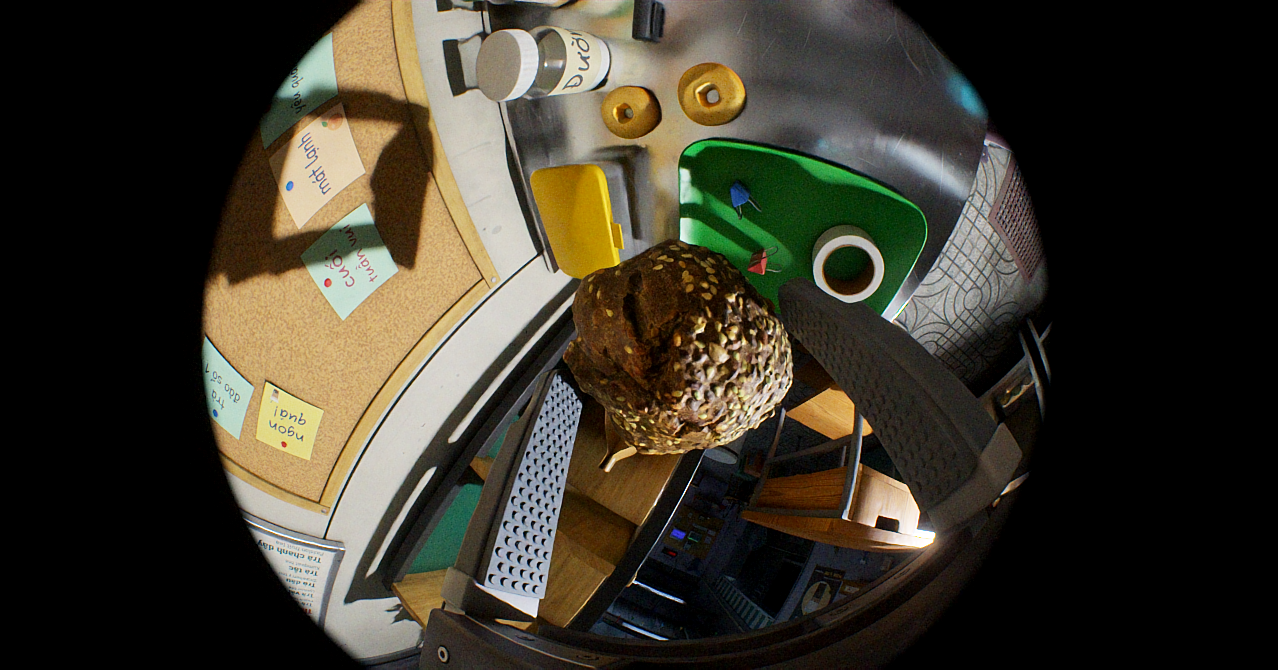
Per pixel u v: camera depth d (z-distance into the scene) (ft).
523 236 0.991
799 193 0.502
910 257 0.347
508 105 0.549
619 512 1.533
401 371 0.616
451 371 0.887
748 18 0.180
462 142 0.533
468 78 0.384
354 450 0.433
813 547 4.960
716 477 15.862
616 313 0.297
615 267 0.332
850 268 0.543
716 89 0.395
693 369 0.265
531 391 1.249
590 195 0.681
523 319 1.206
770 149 0.426
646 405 0.303
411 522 0.721
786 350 0.305
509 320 1.119
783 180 0.504
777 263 0.708
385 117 0.243
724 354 0.265
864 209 0.399
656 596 7.548
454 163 0.555
